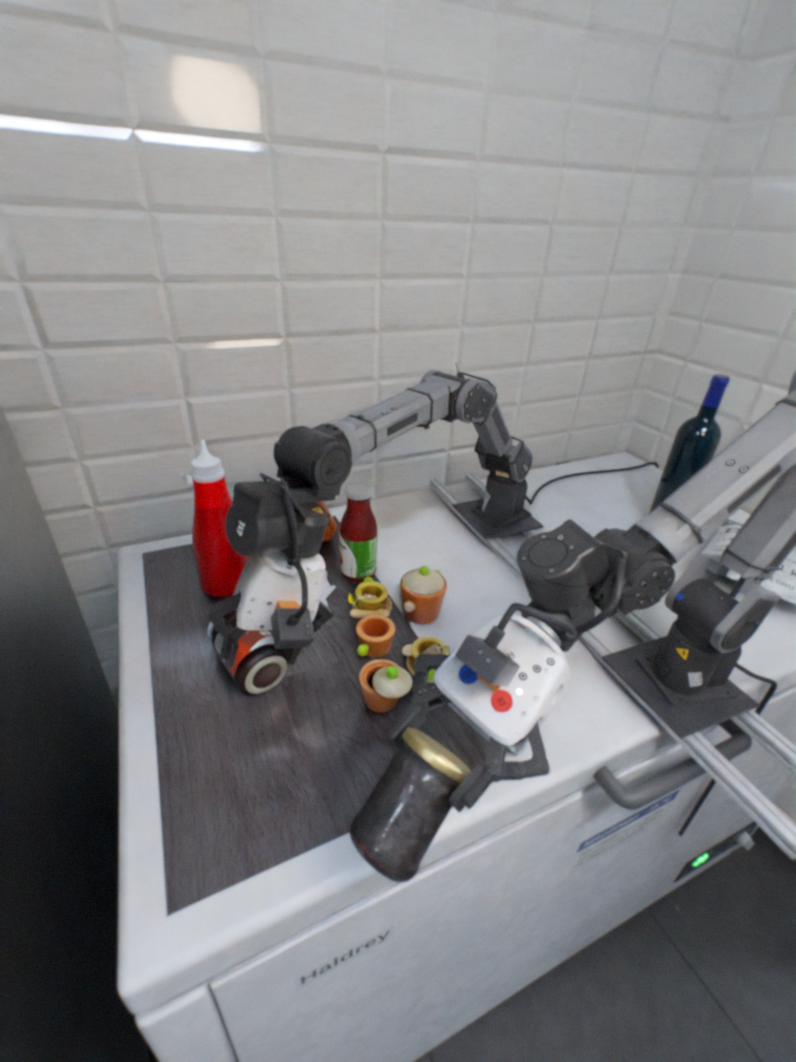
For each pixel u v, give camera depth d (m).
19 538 0.774
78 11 0.681
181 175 0.804
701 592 0.628
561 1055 1.032
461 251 1.052
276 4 0.755
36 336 0.829
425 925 0.652
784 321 1.138
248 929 0.471
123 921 0.471
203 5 0.725
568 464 1.348
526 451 0.945
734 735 0.691
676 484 1.022
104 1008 0.739
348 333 1.038
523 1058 1.025
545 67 0.948
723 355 1.269
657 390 1.450
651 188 1.166
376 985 0.684
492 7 0.868
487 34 0.884
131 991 0.435
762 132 1.114
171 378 0.942
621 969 1.148
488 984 0.939
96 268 0.817
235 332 0.948
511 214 1.058
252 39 0.762
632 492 1.225
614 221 1.168
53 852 0.659
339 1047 0.746
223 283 0.900
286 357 1.009
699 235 1.269
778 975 1.156
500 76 0.924
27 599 0.752
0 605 0.648
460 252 1.052
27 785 0.619
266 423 1.060
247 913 0.478
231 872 0.505
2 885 0.514
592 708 0.687
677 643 0.653
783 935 1.218
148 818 0.546
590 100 1.012
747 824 1.220
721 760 0.608
